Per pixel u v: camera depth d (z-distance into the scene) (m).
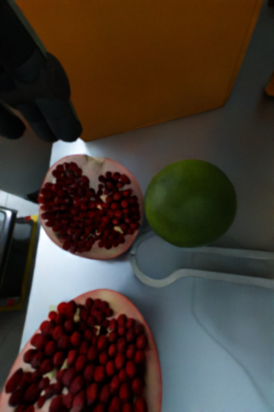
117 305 0.128
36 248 1.228
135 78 0.156
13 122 0.082
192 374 0.122
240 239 0.142
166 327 0.134
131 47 0.135
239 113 0.185
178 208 0.093
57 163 0.134
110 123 0.202
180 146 0.189
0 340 1.061
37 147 0.308
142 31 0.127
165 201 0.098
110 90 0.165
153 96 0.174
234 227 0.147
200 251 0.142
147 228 0.166
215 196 0.091
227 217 0.099
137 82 0.159
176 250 0.152
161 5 0.116
